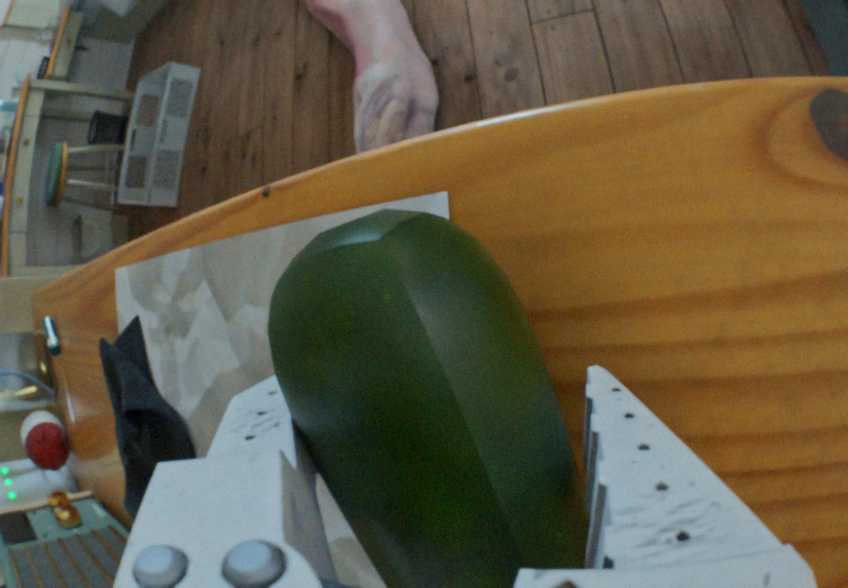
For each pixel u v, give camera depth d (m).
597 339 0.099
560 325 0.104
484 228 0.113
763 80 0.074
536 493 0.070
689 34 0.715
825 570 0.063
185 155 1.689
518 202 0.108
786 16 0.580
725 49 0.678
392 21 0.936
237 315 0.168
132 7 1.723
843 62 0.428
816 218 0.070
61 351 0.371
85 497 0.329
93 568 0.203
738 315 0.082
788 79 0.070
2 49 1.406
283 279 0.074
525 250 0.108
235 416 0.084
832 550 0.063
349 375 0.065
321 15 1.023
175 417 0.197
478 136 0.113
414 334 0.064
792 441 0.073
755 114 0.076
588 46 0.838
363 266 0.066
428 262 0.068
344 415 0.067
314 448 0.074
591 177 0.098
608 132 0.095
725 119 0.080
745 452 0.080
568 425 0.103
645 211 0.092
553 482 0.073
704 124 0.083
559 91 0.883
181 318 0.194
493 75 0.961
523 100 0.928
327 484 0.080
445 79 1.027
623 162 0.094
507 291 0.078
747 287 0.080
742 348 0.081
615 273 0.097
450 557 0.067
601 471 0.057
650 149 0.090
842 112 0.062
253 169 1.420
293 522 0.052
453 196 0.117
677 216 0.088
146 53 2.049
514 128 0.107
